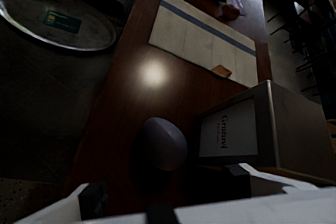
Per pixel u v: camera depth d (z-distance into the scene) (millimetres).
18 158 300
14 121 316
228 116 200
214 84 326
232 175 84
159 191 215
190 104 284
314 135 158
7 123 310
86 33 438
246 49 412
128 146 217
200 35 355
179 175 234
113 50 458
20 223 61
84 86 392
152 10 322
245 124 170
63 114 354
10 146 301
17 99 329
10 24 369
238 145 171
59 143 334
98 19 467
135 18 296
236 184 81
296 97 167
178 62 305
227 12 410
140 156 220
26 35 376
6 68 339
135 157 216
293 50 3088
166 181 223
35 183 959
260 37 472
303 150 142
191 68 314
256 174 79
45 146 323
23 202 912
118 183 198
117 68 248
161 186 218
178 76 294
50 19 408
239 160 159
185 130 262
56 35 403
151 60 280
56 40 399
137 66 264
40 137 324
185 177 236
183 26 341
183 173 237
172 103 269
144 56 277
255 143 152
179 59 309
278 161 125
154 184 215
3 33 357
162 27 312
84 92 388
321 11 3336
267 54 456
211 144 215
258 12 521
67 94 371
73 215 76
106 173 196
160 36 303
